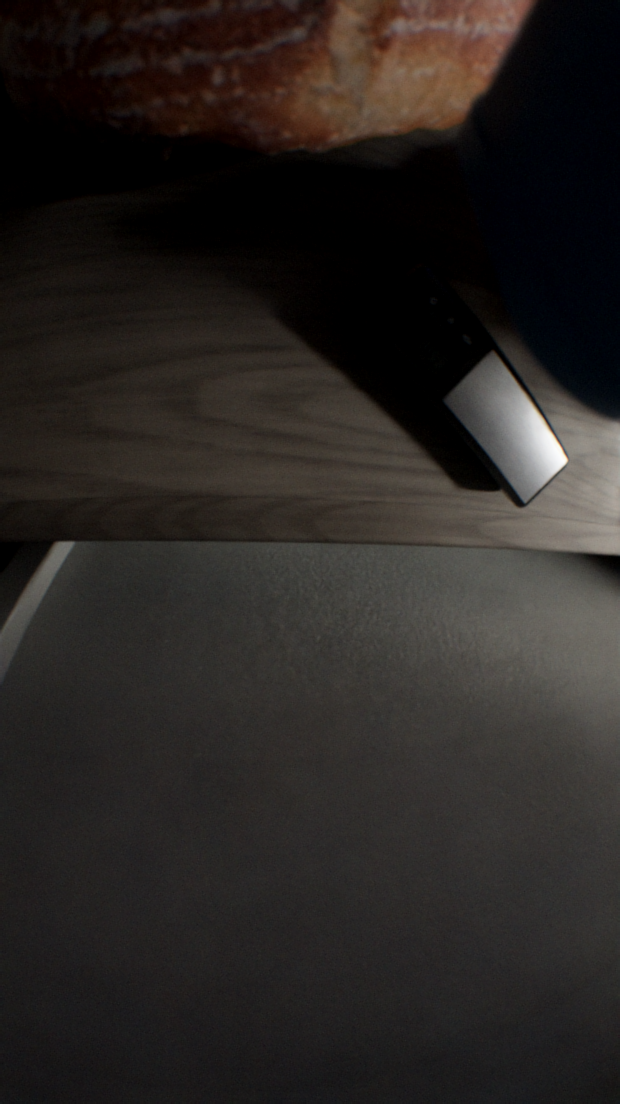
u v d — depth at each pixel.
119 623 0.168
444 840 0.103
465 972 0.064
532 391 0.143
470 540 0.188
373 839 0.104
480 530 0.185
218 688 0.147
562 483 0.173
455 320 0.109
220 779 0.117
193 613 0.180
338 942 0.075
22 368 0.111
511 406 0.130
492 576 0.231
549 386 0.141
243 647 0.166
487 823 0.107
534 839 0.100
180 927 0.074
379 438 0.152
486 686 0.159
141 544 0.221
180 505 0.159
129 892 0.079
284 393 0.137
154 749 0.122
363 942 0.075
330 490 0.164
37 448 0.132
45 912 0.065
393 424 0.149
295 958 0.070
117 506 0.155
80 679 0.139
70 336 0.109
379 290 0.109
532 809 0.110
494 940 0.071
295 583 0.206
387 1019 0.053
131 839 0.093
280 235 0.100
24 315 0.099
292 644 0.171
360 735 0.137
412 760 0.129
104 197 0.079
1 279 0.086
